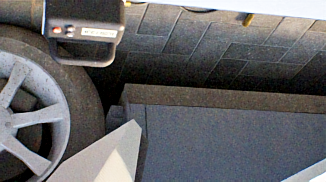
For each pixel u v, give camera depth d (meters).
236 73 1.995
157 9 1.608
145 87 1.659
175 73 1.973
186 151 1.550
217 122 1.631
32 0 1.541
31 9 1.579
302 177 0.061
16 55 1.563
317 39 1.806
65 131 1.507
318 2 0.324
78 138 1.498
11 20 1.625
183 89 1.686
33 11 1.590
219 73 1.989
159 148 1.535
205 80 2.038
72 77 1.567
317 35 1.783
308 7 0.329
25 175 1.706
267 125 1.666
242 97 1.717
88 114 1.532
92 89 1.583
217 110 1.657
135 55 1.843
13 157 1.521
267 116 1.686
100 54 1.829
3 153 1.516
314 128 1.701
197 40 1.775
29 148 1.542
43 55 1.577
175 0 0.316
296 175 0.061
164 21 1.667
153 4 1.584
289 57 1.907
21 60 1.568
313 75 2.038
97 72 1.941
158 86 1.673
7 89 1.538
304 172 0.061
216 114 1.648
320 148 1.663
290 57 1.908
